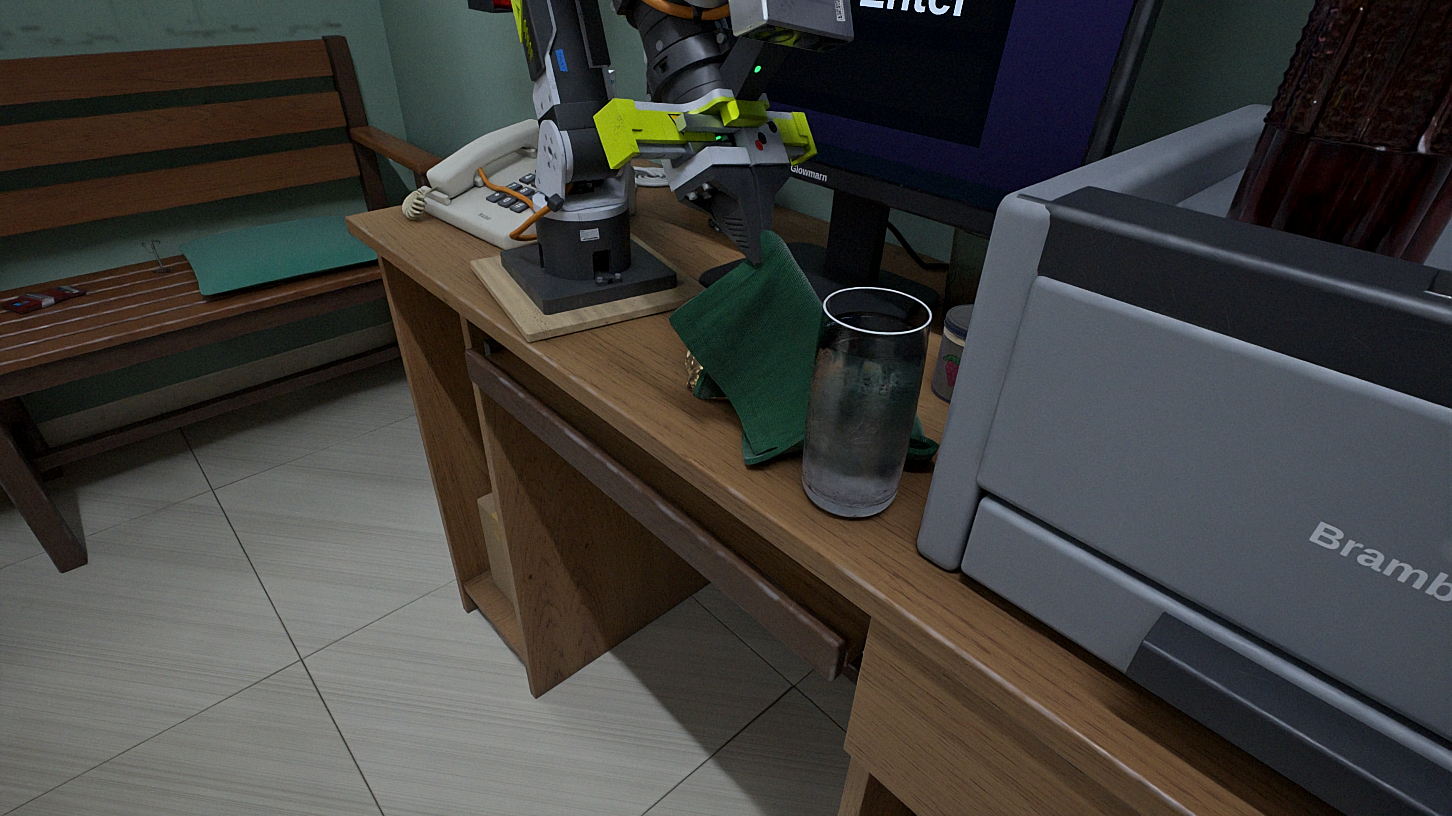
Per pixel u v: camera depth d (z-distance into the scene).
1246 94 0.596
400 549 1.483
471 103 1.582
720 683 1.238
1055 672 0.380
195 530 1.514
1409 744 0.282
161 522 1.532
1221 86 0.606
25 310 1.356
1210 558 0.315
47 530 1.357
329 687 1.213
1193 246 0.280
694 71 0.455
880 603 0.423
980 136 0.547
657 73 0.464
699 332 0.499
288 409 1.895
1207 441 0.298
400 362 2.108
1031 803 0.400
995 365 0.358
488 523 1.195
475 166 0.923
